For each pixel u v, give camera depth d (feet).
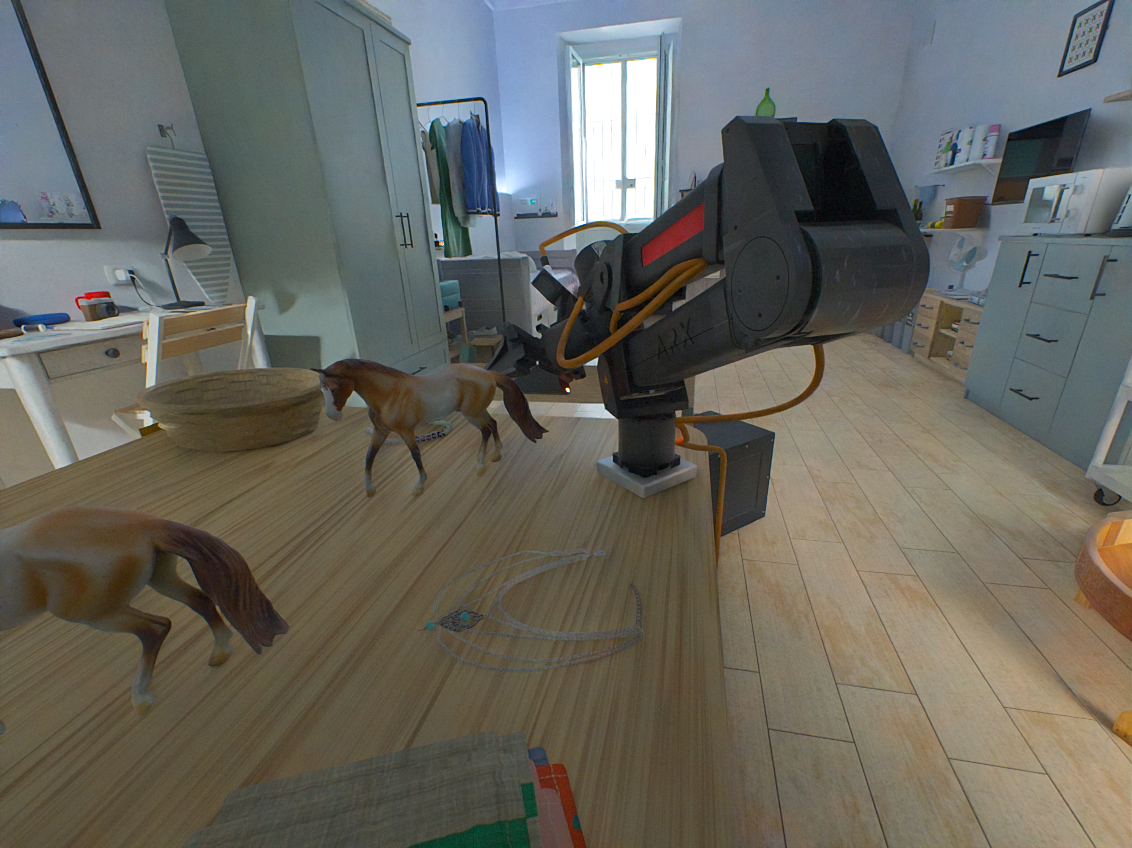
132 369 7.235
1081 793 3.029
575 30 18.738
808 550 5.395
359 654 1.081
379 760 0.852
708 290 1.123
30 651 1.118
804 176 0.932
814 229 0.817
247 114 7.762
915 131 16.021
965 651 4.057
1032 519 5.795
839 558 5.246
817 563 5.182
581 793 0.798
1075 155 8.695
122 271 6.874
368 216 9.045
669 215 1.232
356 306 8.798
